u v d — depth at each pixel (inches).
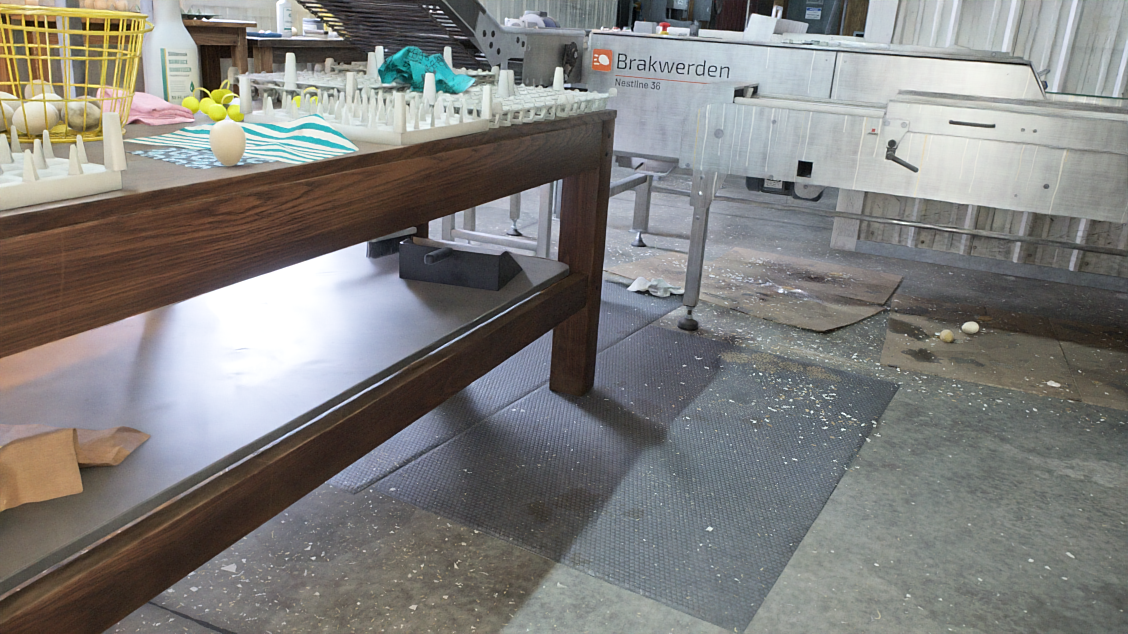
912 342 119.47
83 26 127.74
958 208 161.42
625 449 83.74
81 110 49.52
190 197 39.93
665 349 110.58
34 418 50.63
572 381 94.63
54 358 59.00
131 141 49.68
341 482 74.52
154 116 57.04
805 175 108.96
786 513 74.41
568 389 95.09
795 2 634.36
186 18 151.29
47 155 38.56
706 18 461.62
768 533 71.24
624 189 147.67
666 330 117.58
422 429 84.98
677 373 103.06
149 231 38.25
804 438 88.59
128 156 45.33
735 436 88.00
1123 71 145.46
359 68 84.34
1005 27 151.02
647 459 82.09
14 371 56.60
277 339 64.99
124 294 37.65
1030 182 97.95
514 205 162.77
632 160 137.21
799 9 634.55
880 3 156.63
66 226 34.63
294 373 59.21
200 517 44.73
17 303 33.24
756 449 85.54
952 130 99.21
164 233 39.02
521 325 77.16
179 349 61.92
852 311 130.98
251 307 71.39
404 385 60.79
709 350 111.28
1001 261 160.20
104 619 40.21
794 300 134.33
